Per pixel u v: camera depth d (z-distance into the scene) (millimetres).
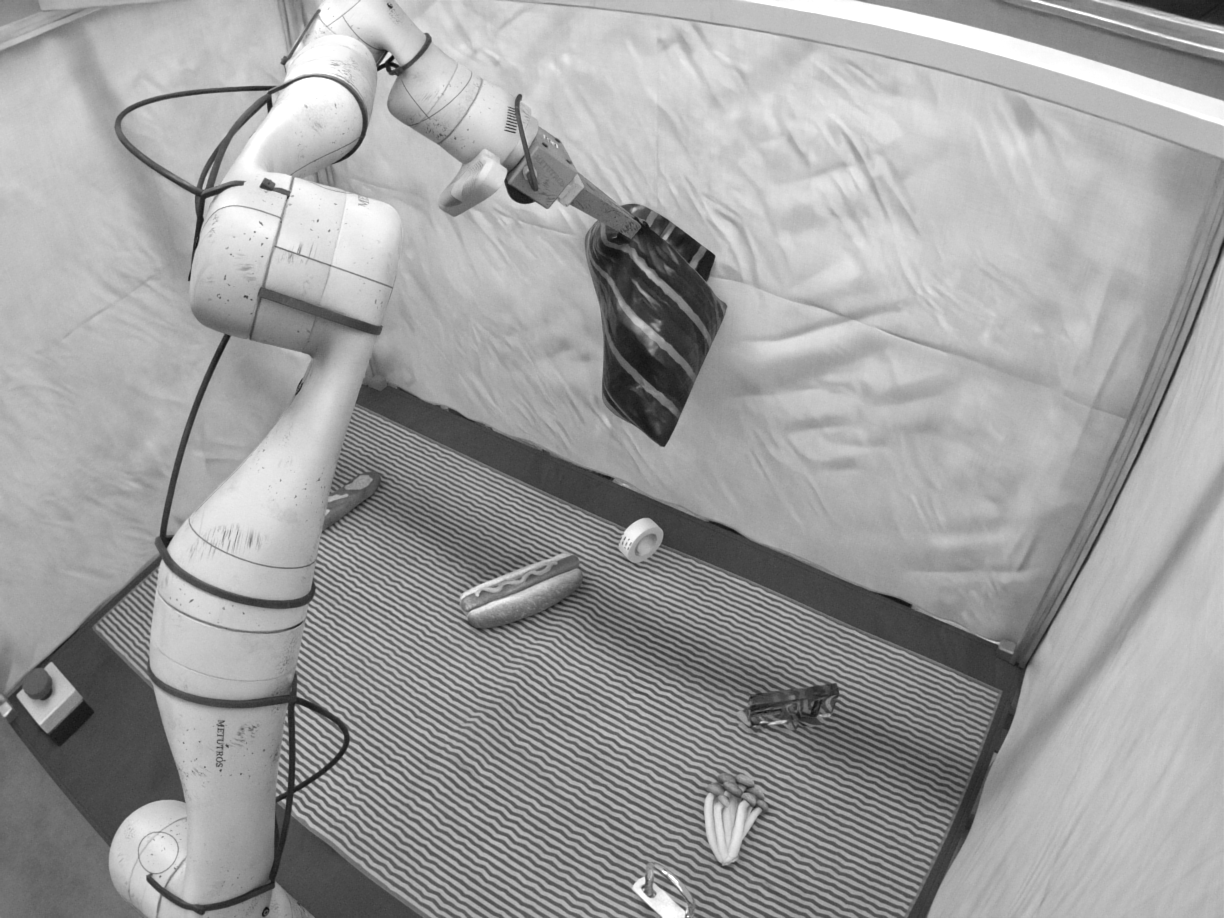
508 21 811
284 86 521
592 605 1019
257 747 460
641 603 1025
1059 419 735
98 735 890
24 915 1472
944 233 698
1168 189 549
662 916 723
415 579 1064
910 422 841
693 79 746
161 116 870
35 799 1689
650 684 941
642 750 880
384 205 442
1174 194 549
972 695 898
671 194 844
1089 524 753
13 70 684
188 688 431
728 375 952
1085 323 666
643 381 837
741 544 1086
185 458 1094
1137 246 593
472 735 889
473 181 677
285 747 889
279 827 817
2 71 675
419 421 1289
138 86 826
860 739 872
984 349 745
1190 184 536
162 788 843
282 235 398
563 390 1125
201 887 447
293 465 436
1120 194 580
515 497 1163
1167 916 230
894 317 780
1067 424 731
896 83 640
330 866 786
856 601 1010
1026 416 759
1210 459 427
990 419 784
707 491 1086
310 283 408
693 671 951
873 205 724
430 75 650
